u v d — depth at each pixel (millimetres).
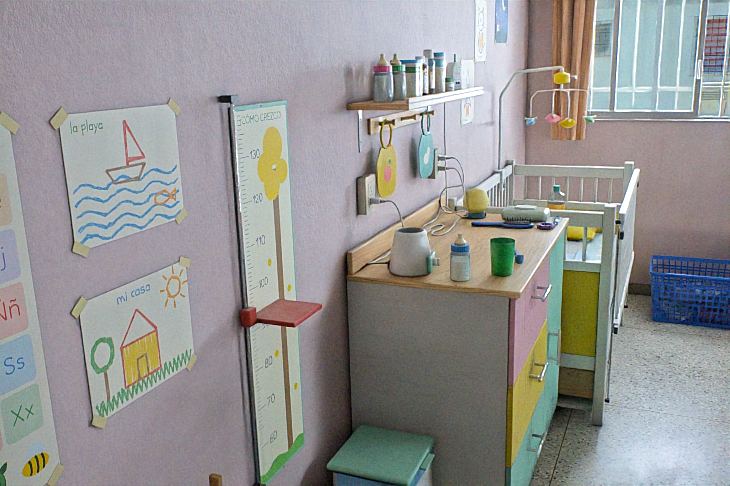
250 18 1547
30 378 1066
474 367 2012
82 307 1152
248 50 1549
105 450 1228
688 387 3266
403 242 2049
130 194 1237
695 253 4352
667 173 4307
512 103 4135
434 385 2076
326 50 1893
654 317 4137
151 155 1280
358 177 2138
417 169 2651
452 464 2116
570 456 2732
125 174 1222
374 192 2196
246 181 1564
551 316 2593
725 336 3838
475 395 2031
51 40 1060
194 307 1435
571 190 4555
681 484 2534
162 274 1332
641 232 4447
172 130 1329
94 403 1193
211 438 1525
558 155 4535
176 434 1410
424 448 2023
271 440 1752
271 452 1756
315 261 1923
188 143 1379
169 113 1317
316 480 2029
